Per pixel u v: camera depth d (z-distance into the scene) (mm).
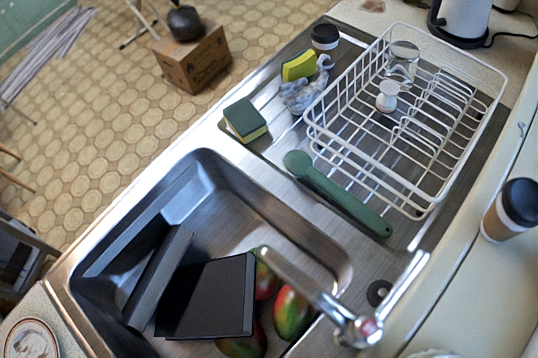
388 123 725
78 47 2570
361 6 920
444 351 326
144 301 634
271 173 697
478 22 729
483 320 375
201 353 695
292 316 624
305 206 653
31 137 2137
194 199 858
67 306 611
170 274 664
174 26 1745
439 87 723
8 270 1331
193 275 707
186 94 2077
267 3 2438
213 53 1985
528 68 743
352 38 861
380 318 307
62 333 583
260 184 689
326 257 707
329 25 747
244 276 636
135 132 1991
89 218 1748
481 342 362
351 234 614
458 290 400
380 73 797
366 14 901
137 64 2304
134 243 767
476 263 412
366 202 646
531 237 413
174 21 1747
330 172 684
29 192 1901
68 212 1786
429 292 406
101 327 613
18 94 2413
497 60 766
